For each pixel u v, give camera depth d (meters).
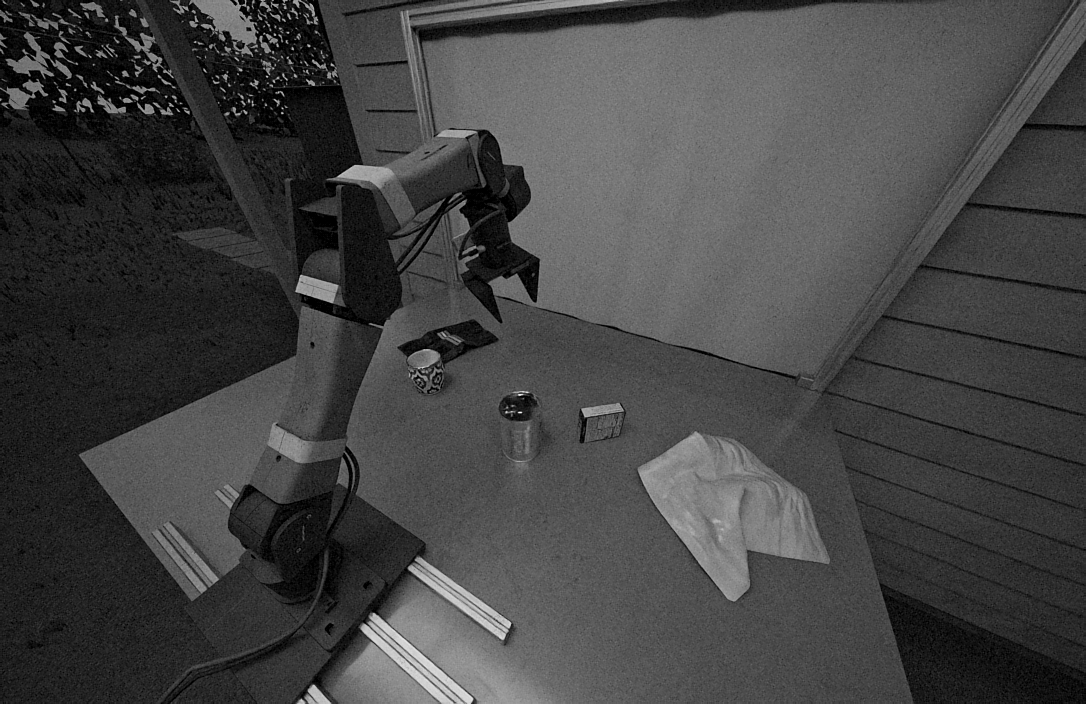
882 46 0.483
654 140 0.684
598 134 0.727
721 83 0.587
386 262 0.311
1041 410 0.647
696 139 0.646
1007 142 0.452
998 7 0.420
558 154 0.787
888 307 0.676
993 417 0.688
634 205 0.771
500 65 0.744
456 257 1.146
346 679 0.323
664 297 0.859
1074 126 0.466
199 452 0.540
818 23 0.497
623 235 0.818
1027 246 0.544
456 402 0.675
